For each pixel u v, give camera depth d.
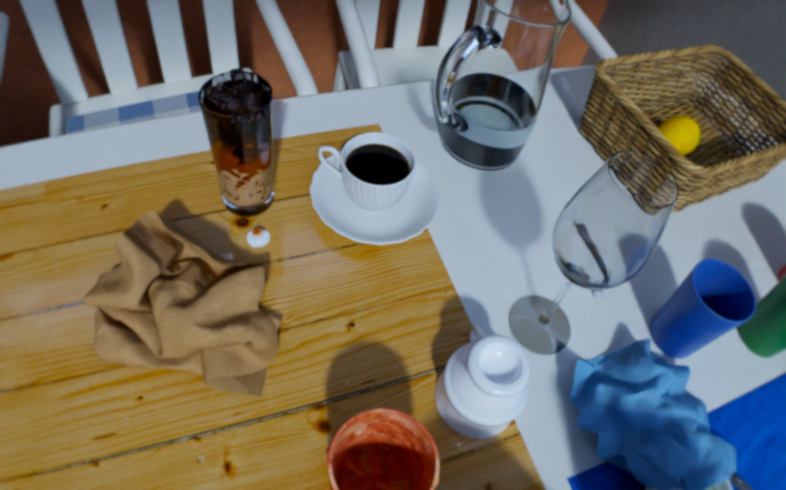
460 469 0.458
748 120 0.749
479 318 0.551
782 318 0.509
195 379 0.475
